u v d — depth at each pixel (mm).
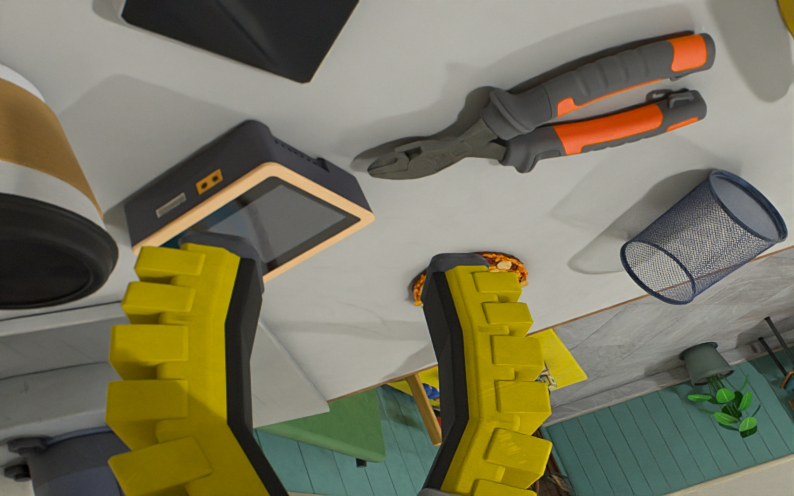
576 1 288
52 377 424
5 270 216
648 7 304
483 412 131
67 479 427
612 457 3989
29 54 238
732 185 470
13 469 457
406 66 294
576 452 4030
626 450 3990
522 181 405
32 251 211
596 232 496
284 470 1073
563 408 4116
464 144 335
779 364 3898
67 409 417
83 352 418
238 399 116
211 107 283
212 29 237
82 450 435
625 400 4091
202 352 117
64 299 238
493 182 397
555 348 1786
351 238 408
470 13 278
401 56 288
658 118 362
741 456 3884
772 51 359
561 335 2908
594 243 513
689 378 4076
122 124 278
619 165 420
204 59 261
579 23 300
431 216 411
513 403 134
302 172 302
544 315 622
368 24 268
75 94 258
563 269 540
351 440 1105
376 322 529
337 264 431
